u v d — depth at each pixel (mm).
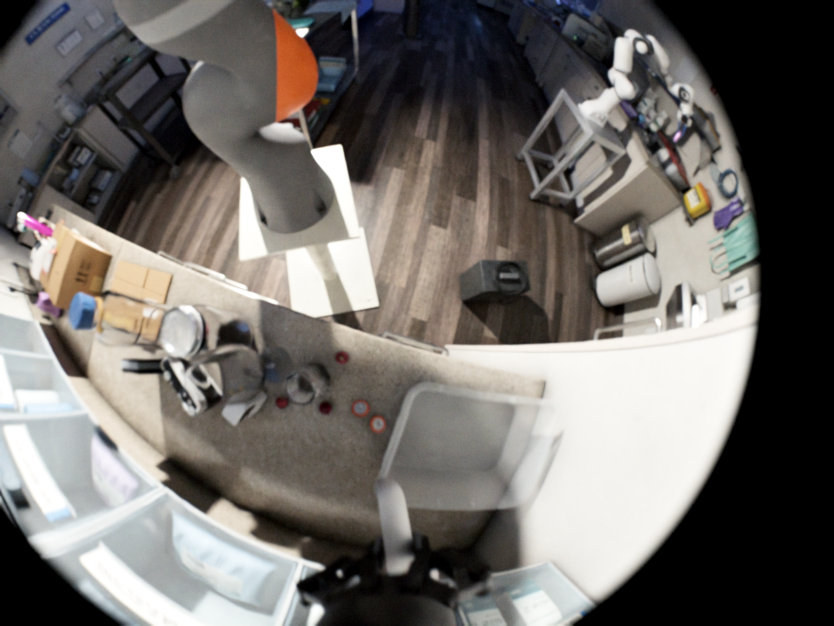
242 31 158
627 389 169
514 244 1394
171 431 400
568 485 185
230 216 1592
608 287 1097
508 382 389
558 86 1474
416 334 1299
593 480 143
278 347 443
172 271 504
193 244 1559
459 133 1676
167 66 1689
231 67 204
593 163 1132
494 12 3042
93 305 224
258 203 561
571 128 1382
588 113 738
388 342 433
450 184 1541
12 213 697
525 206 1464
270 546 256
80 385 384
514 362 534
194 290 486
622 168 812
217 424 405
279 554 153
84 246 427
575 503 145
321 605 51
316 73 304
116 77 857
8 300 322
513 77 1968
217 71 232
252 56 198
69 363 421
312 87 317
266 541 267
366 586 64
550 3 1382
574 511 135
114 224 1730
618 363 207
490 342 1248
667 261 663
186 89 249
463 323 1292
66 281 380
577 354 316
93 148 1379
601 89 831
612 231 1196
